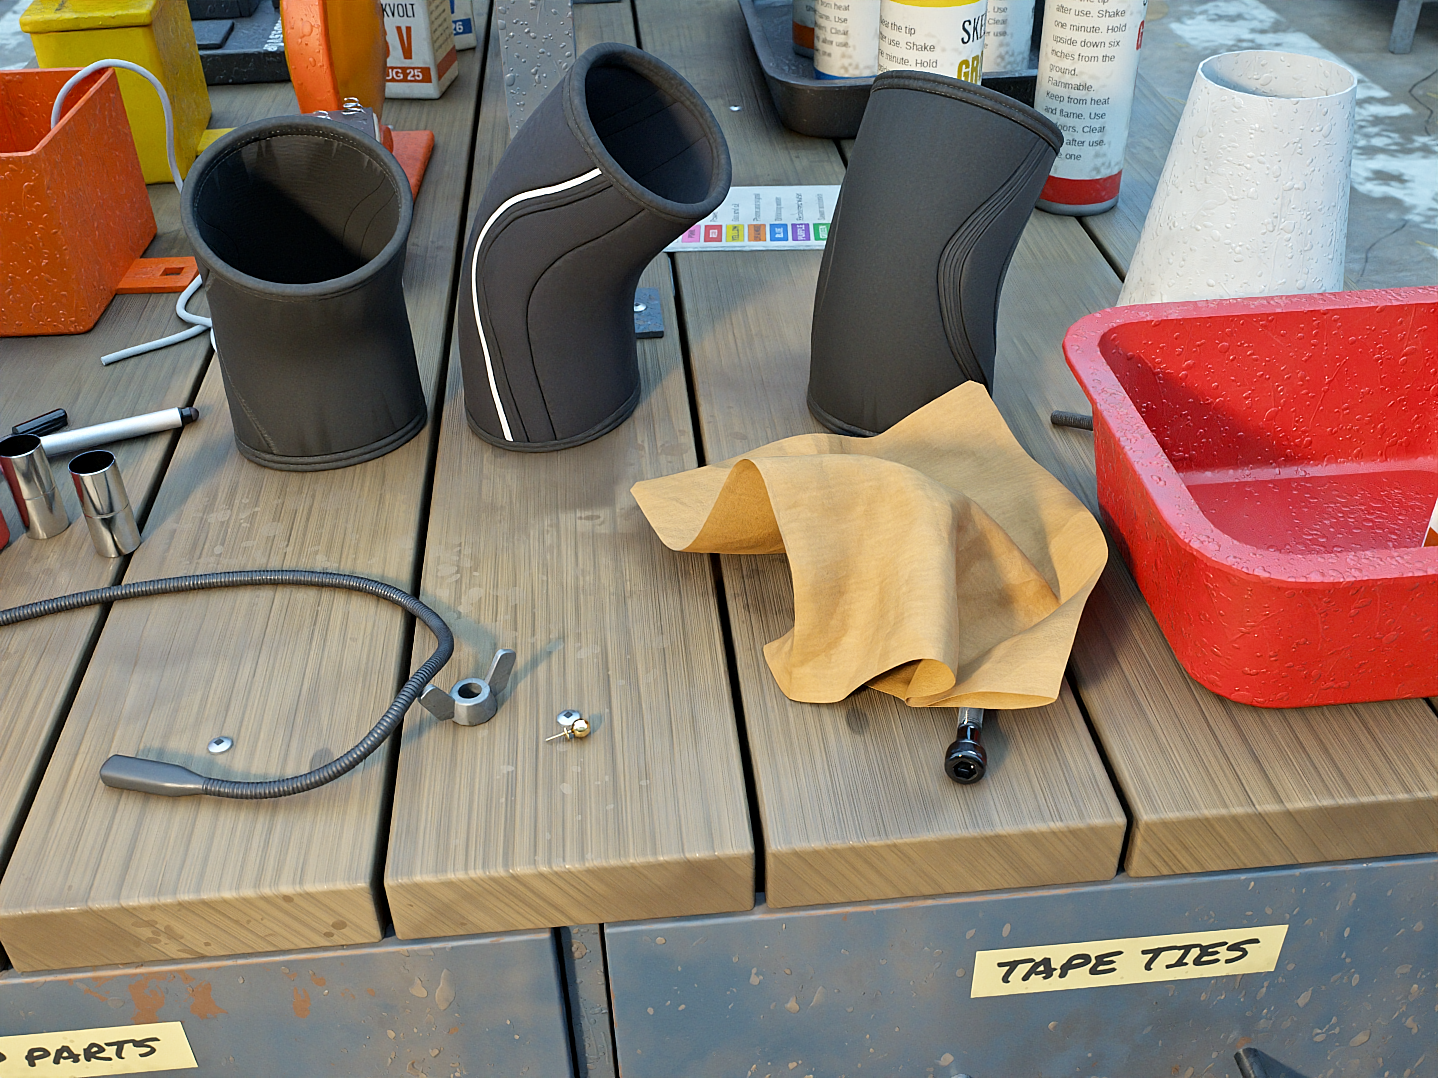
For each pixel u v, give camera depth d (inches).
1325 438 28.27
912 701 23.48
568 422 29.84
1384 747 22.52
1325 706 23.31
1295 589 21.08
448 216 40.24
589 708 23.70
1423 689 23.03
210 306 27.95
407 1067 23.42
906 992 23.40
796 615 23.15
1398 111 117.56
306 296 25.67
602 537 27.60
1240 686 22.89
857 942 22.54
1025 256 37.23
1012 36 45.23
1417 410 28.15
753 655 24.68
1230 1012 24.51
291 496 29.01
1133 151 42.91
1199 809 21.57
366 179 27.81
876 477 23.91
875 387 29.13
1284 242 30.02
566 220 26.60
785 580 26.37
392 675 24.50
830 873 21.53
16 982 21.41
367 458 29.88
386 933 21.92
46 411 32.01
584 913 21.58
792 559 23.04
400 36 46.95
